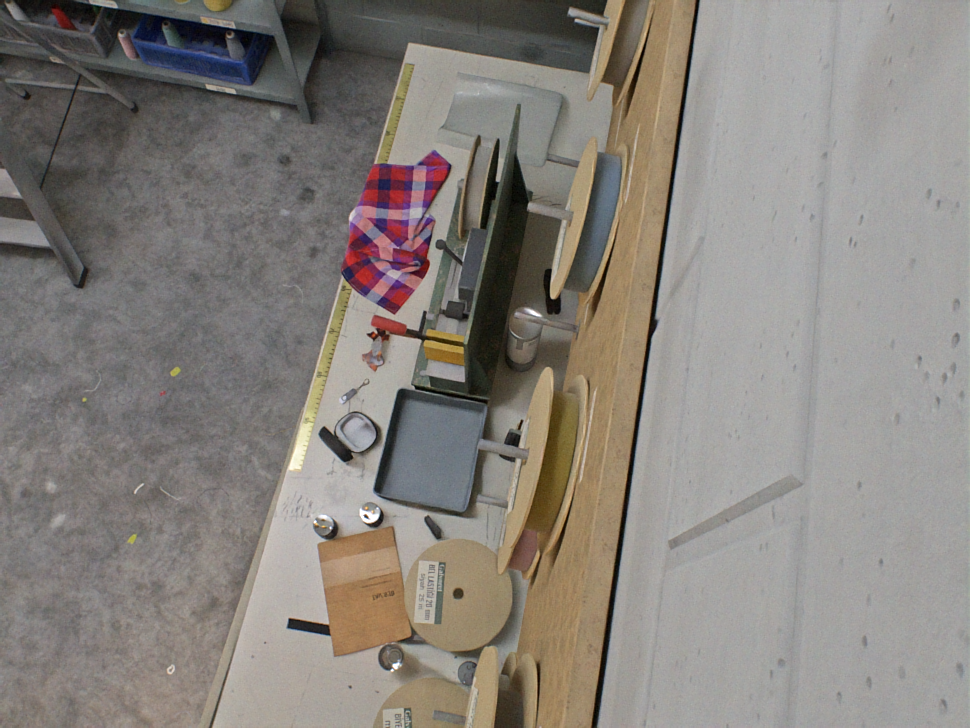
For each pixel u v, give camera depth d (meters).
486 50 2.849
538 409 0.887
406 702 1.436
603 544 0.587
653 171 0.691
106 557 2.391
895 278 0.218
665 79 0.723
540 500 0.824
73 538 2.409
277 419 2.535
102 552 2.396
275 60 2.832
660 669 0.403
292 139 2.877
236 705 1.469
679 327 0.534
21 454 2.492
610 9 1.101
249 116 2.908
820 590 0.228
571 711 0.549
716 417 0.386
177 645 2.311
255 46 2.837
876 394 0.216
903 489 0.192
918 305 0.202
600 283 1.005
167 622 2.332
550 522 0.840
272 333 2.631
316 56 2.997
